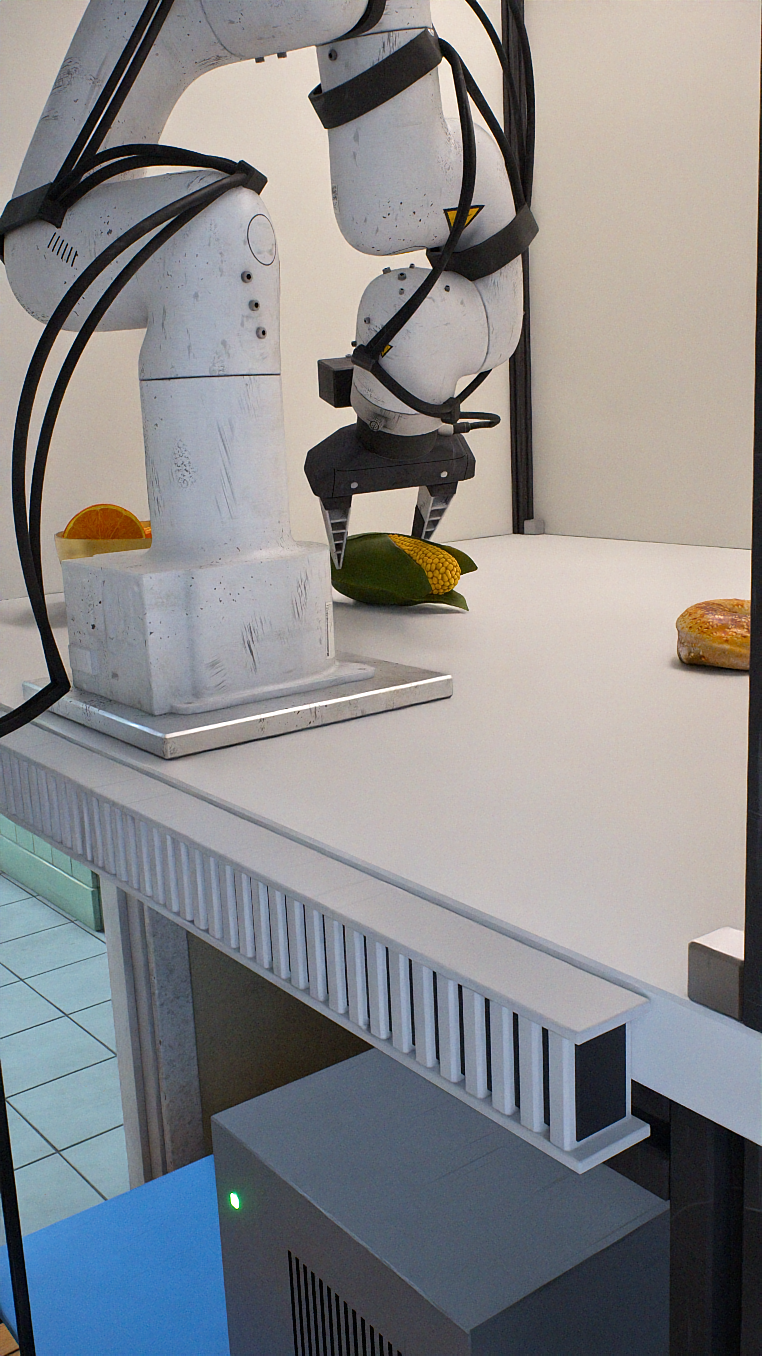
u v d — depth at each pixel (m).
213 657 0.669
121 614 0.676
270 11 0.739
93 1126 1.947
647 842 0.483
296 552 0.713
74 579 0.717
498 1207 0.860
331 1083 1.028
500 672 0.796
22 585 1.229
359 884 0.462
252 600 0.679
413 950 0.405
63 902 2.795
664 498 1.426
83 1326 1.186
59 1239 1.313
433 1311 0.773
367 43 0.806
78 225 0.690
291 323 1.368
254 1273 0.970
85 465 1.250
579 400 1.504
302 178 1.350
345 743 0.645
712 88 1.288
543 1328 0.787
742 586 1.096
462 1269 0.800
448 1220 0.849
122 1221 1.338
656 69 1.339
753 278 1.286
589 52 1.407
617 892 0.436
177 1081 1.562
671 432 1.402
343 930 0.444
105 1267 1.267
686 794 0.539
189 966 1.550
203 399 0.677
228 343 0.673
